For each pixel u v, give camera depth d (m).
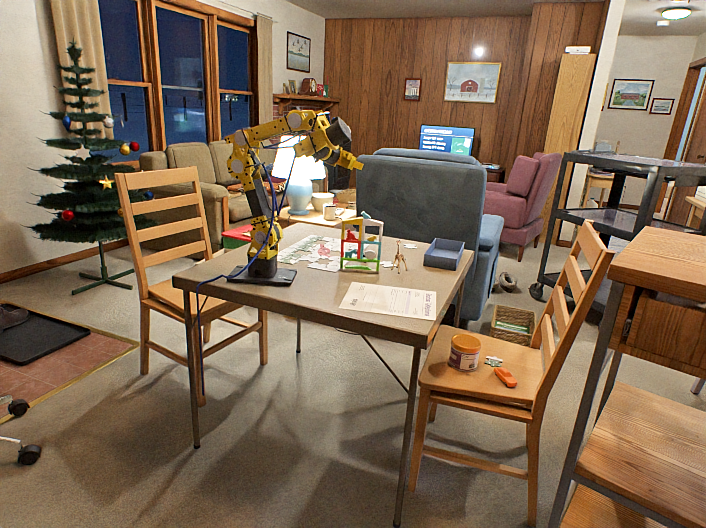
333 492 1.561
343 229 1.554
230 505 1.488
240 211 3.729
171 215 3.651
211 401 1.993
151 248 3.859
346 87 6.684
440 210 2.339
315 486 1.581
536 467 1.408
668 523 0.988
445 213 2.337
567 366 2.447
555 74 5.028
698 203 3.168
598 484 1.069
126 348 2.366
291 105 5.938
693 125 5.641
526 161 3.878
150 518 1.425
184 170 2.115
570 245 4.692
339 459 1.709
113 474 1.581
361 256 1.581
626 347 0.962
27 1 2.899
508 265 4.039
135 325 2.606
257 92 5.399
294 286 1.445
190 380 1.620
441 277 1.601
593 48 4.827
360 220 1.541
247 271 1.511
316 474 1.633
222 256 1.681
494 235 2.553
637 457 1.130
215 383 2.120
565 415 2.040
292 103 5.952
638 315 0.933
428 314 1.300
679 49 6.259
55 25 3.004
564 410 2.075
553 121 4.474
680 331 0.892
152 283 3.199
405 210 2.417
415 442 1.512
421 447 1.510
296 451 1.735
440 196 2.306
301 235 2.008
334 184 6.098
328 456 1.720
